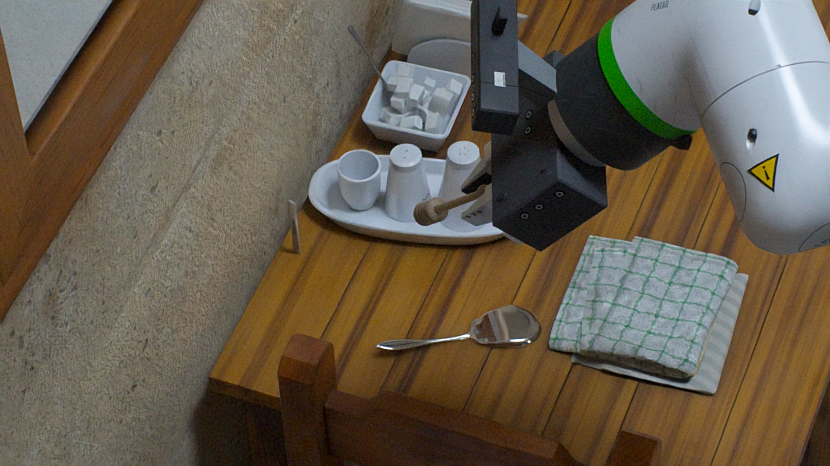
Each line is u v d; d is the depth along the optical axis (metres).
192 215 2.062
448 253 2.234
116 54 1.755
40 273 1.784
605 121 1.729
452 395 2.127
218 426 2.286
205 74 2.001
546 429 2.100
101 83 1.743
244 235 2.208
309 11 2.214
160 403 2.113
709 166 2.296
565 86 1.748
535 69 1.744
